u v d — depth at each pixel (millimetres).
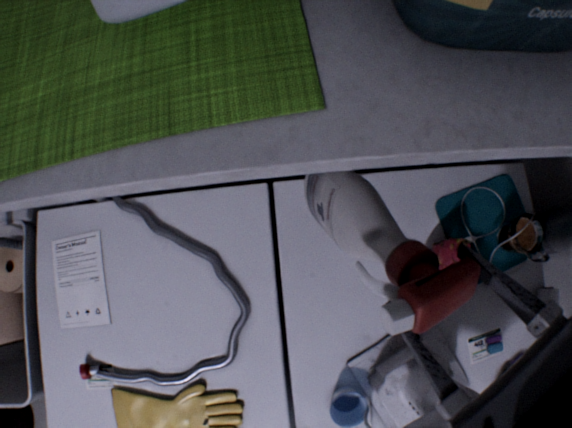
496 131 166
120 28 184
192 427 582
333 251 663
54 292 655
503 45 168
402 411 519
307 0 185
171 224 680
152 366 623
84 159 168
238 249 667
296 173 177
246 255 665
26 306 643
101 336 635
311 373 617
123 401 592
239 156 165
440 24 158
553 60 176
